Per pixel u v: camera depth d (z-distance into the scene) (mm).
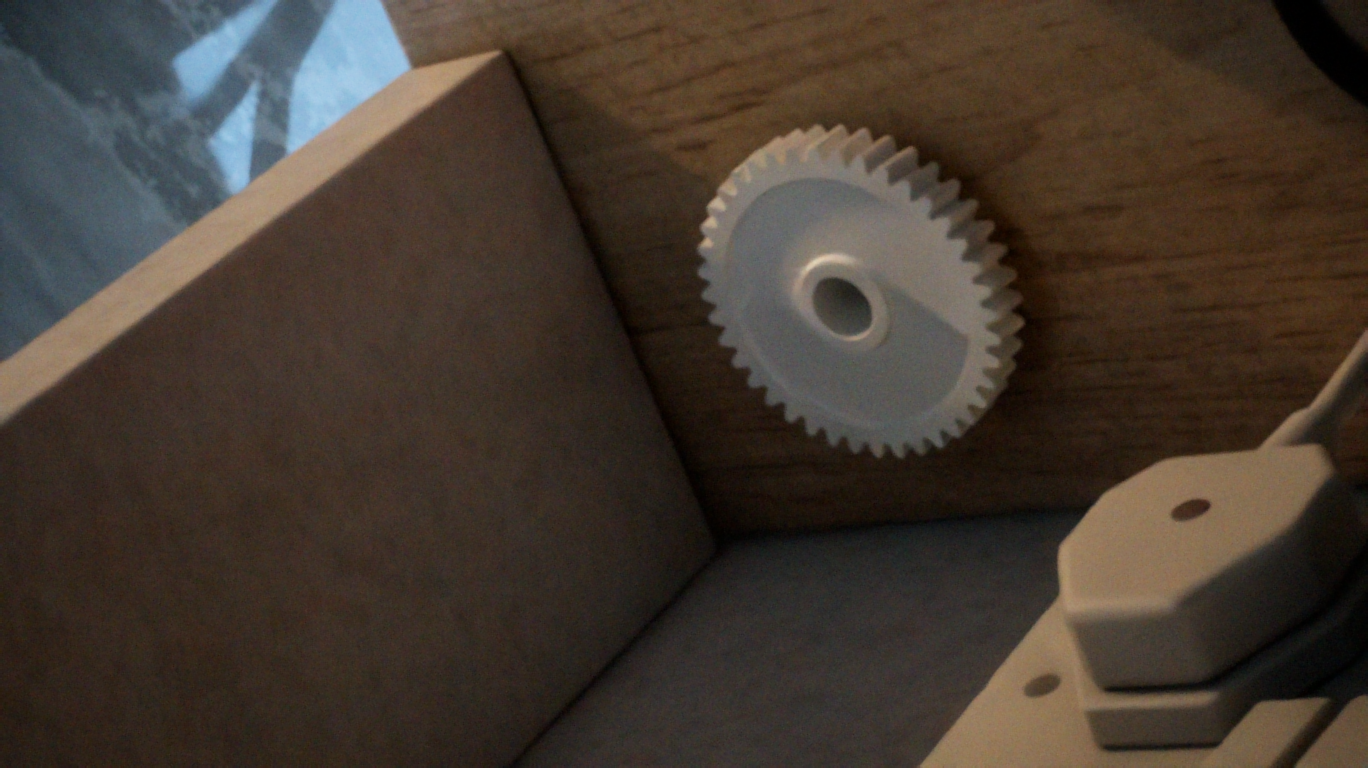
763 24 615
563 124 655
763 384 638
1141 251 594
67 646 550
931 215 595
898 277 607
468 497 632
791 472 670
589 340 664
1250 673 456
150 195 1876
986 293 596
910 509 657
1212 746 458
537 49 649
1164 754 461
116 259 1921
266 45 1762
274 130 1793
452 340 632
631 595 667
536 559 645
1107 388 614
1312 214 570
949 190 597
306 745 592
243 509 585
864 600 641
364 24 1715
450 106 638
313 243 605
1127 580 463
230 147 1819
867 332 615
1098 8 573
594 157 655
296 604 593
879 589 643
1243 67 563
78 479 556
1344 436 591
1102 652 463
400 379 620
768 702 616
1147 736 463
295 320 599
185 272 587
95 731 553
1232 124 570
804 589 657
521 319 648
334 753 597
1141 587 459
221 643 578
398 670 612
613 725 634
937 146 607
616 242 664
